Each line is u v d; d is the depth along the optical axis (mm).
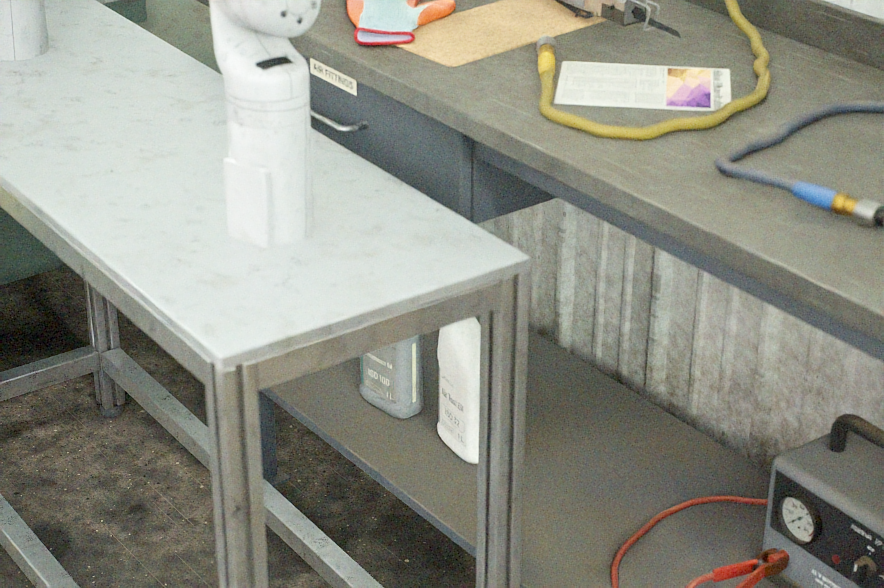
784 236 1708
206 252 1886
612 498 2454
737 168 1821
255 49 1835
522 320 1910
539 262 2936
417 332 1825
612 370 2858
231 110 1847
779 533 2237
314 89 2317
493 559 2049
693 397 2701
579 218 2812
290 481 2881
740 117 1993
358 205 1998
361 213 1978
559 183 1971
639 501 2448
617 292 2787
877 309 1571
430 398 2699
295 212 1894
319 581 2637
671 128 1945
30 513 2797
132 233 1928
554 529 2386
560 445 2579
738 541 2363
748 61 2163
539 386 2733
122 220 1959
